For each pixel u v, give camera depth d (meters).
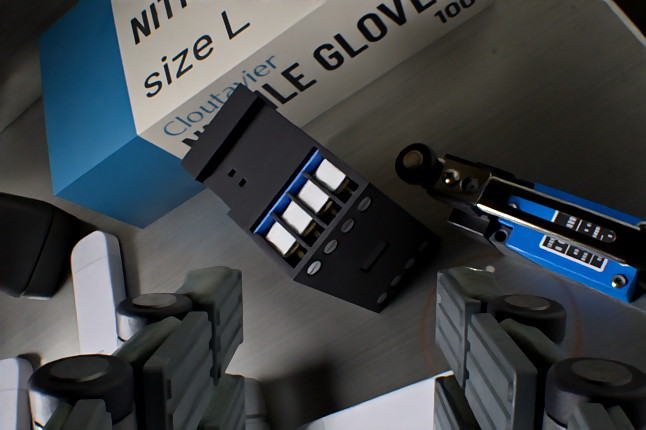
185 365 0.102
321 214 0.227
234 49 0.289
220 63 0.291
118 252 0.379
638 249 0.199
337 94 0.325
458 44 0.306
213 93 0.296
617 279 0.214
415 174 0.240
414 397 0.253
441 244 0.279
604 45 0.269
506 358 0.096
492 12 0.302
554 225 0.215
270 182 0.240
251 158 0.259
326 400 0.285
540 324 0.114
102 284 0.365
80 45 0.355
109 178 0.327
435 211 0.286
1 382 0.386
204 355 0.118
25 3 0.407
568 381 0.085
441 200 0.244
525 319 0.114
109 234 0.382
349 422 0.264
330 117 0.332
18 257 0.374
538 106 0.276
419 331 0.273
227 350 0.136
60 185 0.324
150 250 0.370
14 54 0.437
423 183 0.243
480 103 0.291
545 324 0.114
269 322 0.313
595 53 0.270
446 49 0.309
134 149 0.313
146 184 0.341
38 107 0.477
